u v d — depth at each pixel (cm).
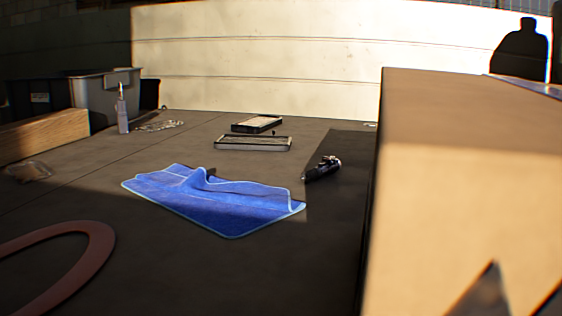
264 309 37.1
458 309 9.9
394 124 11.7
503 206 9.1
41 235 47.7
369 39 123.5
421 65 121.2
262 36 132.6
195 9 136.1
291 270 44.1
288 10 127.8
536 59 109.6
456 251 9.7
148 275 41.9
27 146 83.7
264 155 88.9
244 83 138.8
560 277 9.2
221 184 68.2
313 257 46.9
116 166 79.5
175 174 73.2
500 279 9.3
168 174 73.1
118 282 40.1
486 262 9.6
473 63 116.2
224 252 47.7
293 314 36.4
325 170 74.7
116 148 93.2
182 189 63.5
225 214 57.8
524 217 9.1
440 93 20.6
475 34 113.5
